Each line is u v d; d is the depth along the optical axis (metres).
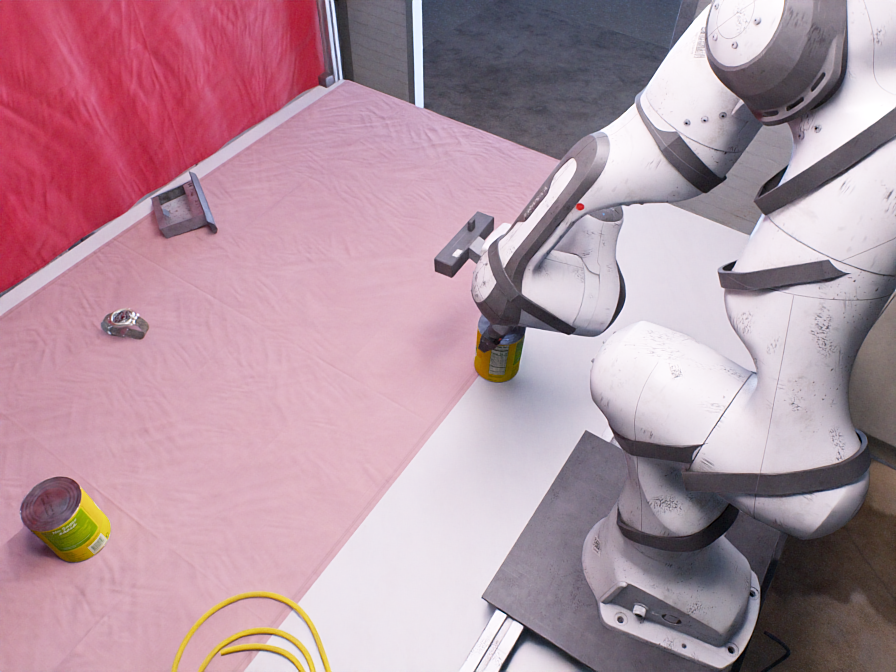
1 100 1.068
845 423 0.532
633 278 1.268
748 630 0.803
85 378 1.093
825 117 0.459
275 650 0.825
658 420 0.587
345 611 0.865
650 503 0.663
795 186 0.466
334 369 1.115
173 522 0.937
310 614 0.861
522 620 0.817
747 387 0.570
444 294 1.230
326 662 0.817
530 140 2.980
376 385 1.096
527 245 0.714
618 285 0.790
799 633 1.640
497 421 1.057
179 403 1.066
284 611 0.862
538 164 1.492
